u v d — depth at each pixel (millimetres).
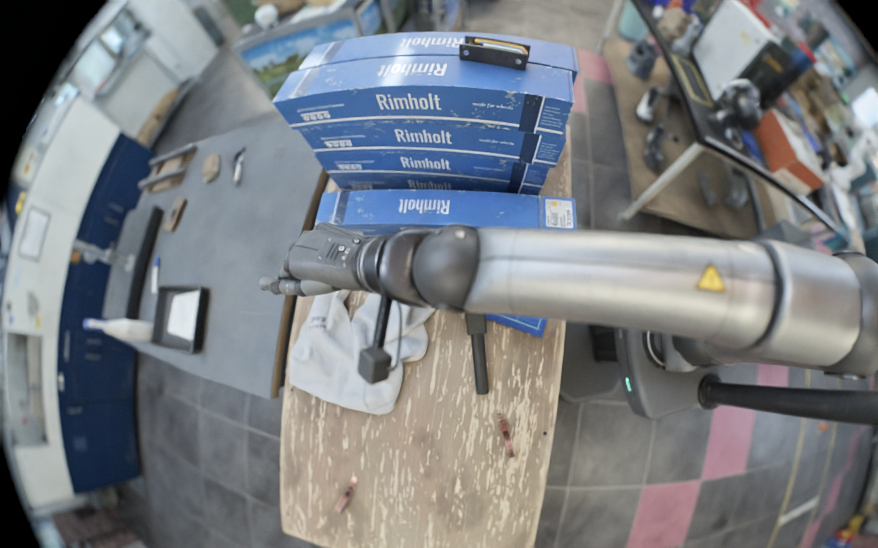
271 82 1135
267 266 564
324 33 876
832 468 1173
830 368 94
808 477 1189
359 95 311
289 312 577
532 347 553
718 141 650
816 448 1221
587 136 1505
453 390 543
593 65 1615
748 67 430
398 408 538
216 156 592
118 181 832
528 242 171
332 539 497
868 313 59
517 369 548
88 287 761
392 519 507
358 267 234
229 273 563
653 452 1271
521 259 169
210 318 549
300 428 530
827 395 199
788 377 1311
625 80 1385
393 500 513
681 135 1329
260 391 529
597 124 1521
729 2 339
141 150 943
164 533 1120
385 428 532
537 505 512
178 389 1294
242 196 591
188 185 605
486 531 505
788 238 894
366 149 438
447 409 538
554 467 1268
